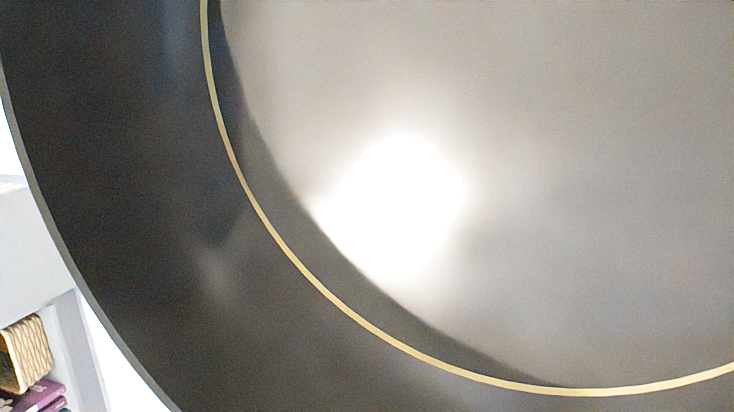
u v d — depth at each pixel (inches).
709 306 8.72
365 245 11.06
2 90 9.03
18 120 9.22
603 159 8.72
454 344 10.89
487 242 9.95
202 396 10.03
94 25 9.97
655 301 9.04
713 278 8.58
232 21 10.77
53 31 9.46
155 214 10.96
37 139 9.47
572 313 9.69
